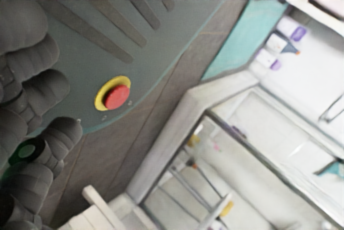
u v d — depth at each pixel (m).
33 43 0.065
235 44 1.270
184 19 0.286
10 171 0.095
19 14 0.059
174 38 0.298
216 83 1.477
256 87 1.929
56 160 0.106
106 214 1.080
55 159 0.106
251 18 1.177
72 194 1.071
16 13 0.059
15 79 0.080
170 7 0.250
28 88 0.095
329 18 1.302
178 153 1.391
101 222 1.053
